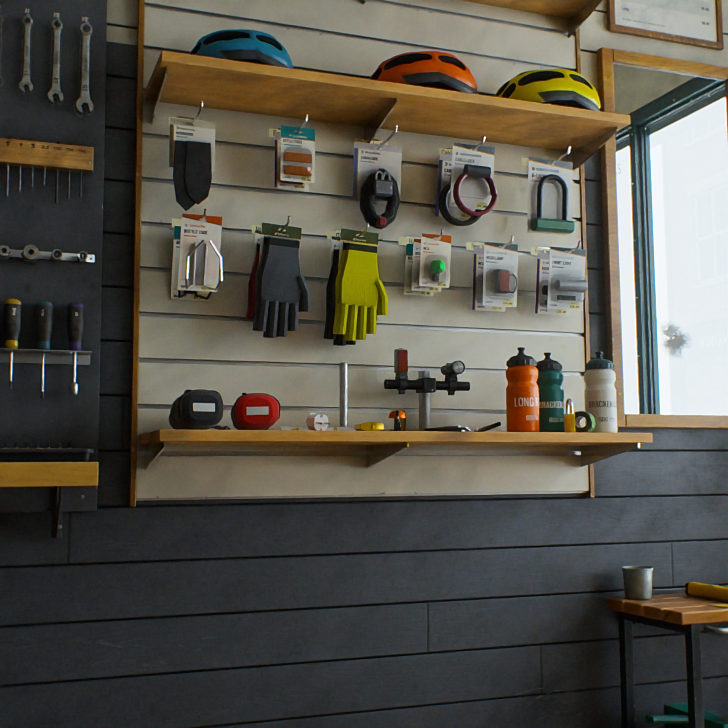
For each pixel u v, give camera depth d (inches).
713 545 105.71
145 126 88.11
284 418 89.87
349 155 94.86
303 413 90.55
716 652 104.46
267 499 89.31
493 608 96.03
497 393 97.69
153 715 84.01
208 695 85.76
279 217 91.63
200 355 87.77
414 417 94.34
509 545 97.31
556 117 93.38
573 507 100.24
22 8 85.36
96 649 82.97
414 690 92.35
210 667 86.09
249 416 79.94
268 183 91.59
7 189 82.67
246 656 87.27
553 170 99.20
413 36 98.41
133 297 86.29
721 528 106.30
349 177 94.48
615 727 99.39
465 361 96.82
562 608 98.66
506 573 96.87
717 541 105.94
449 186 95.56
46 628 81.78
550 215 99.01
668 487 104.44
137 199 87.05
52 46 85.92
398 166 94.49
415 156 97.16
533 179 98.39
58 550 82.71
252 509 88.76
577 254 97.54
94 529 83.88
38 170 84.47
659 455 104.45
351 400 92.29
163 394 86.29
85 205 85.55
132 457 84.69
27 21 85.14
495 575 96.44
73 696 81.95
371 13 97.04
